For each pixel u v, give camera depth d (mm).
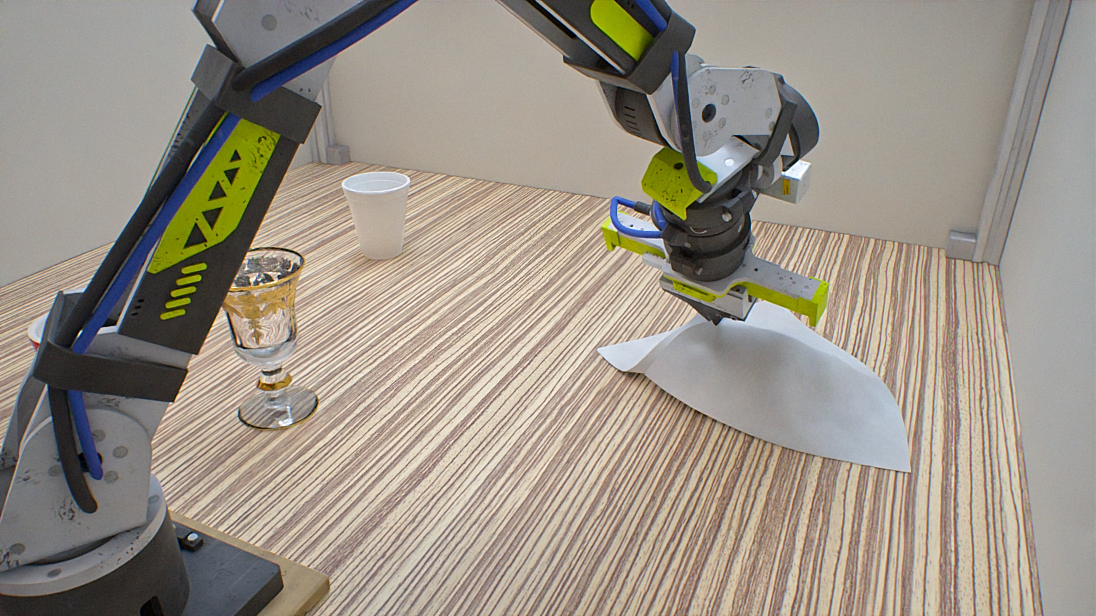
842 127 963
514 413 656
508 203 1125
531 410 659
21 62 852
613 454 606
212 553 475
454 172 1239
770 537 524
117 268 329
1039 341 628
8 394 682
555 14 407
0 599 371
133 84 984
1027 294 717
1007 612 464
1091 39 657
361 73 1238
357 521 540
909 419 644
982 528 529
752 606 472
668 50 436
